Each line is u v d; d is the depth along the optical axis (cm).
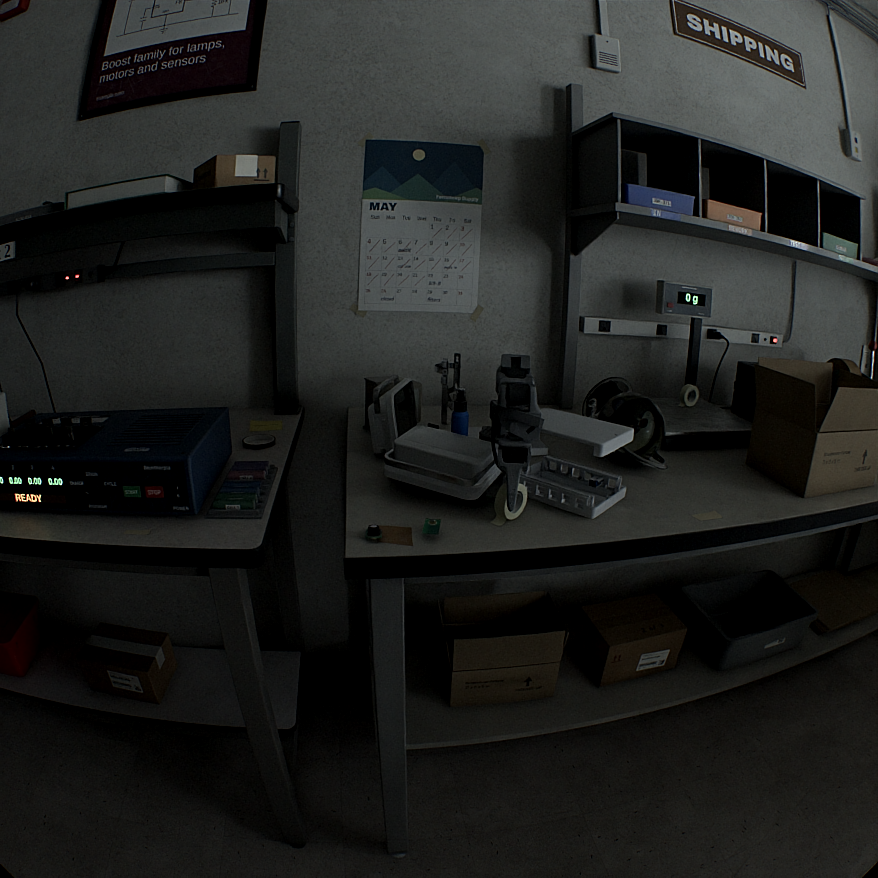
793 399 89.9
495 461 83.9
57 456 71.6
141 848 89.6
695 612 150.5
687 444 114.4
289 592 145.8
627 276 144.5
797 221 124.8
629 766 129.0
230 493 82.7
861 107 135.5
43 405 130.2
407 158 127.7
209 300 130.9
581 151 124.2
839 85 132.1
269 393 140.2
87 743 119.0
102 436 81.8
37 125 105.5
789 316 155.6
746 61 127.3
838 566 183.5
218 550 70.4
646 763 129.2
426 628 168.0
